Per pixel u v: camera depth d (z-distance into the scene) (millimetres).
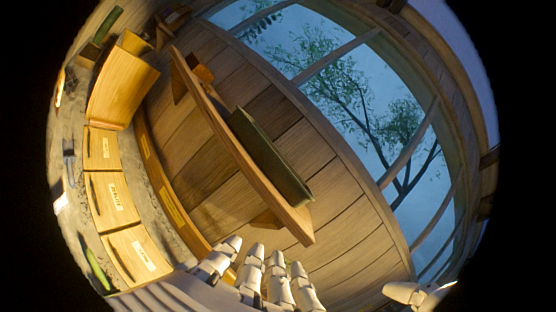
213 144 419
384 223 309
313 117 373
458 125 240
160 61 533
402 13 282
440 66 259
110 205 193
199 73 322
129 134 426
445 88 259
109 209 182
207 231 406
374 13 344
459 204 304
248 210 386
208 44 467
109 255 89
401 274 248
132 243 192
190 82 254
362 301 267
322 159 362
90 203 118
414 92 532
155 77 383
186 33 517
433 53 266
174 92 409
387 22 330
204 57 461
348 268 314
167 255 279
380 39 495
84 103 162
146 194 372
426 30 221
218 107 302
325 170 358
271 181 245
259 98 403
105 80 188
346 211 339
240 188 394
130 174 345
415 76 449
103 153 241
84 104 162
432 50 266
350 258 318
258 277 55
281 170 239
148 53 415
